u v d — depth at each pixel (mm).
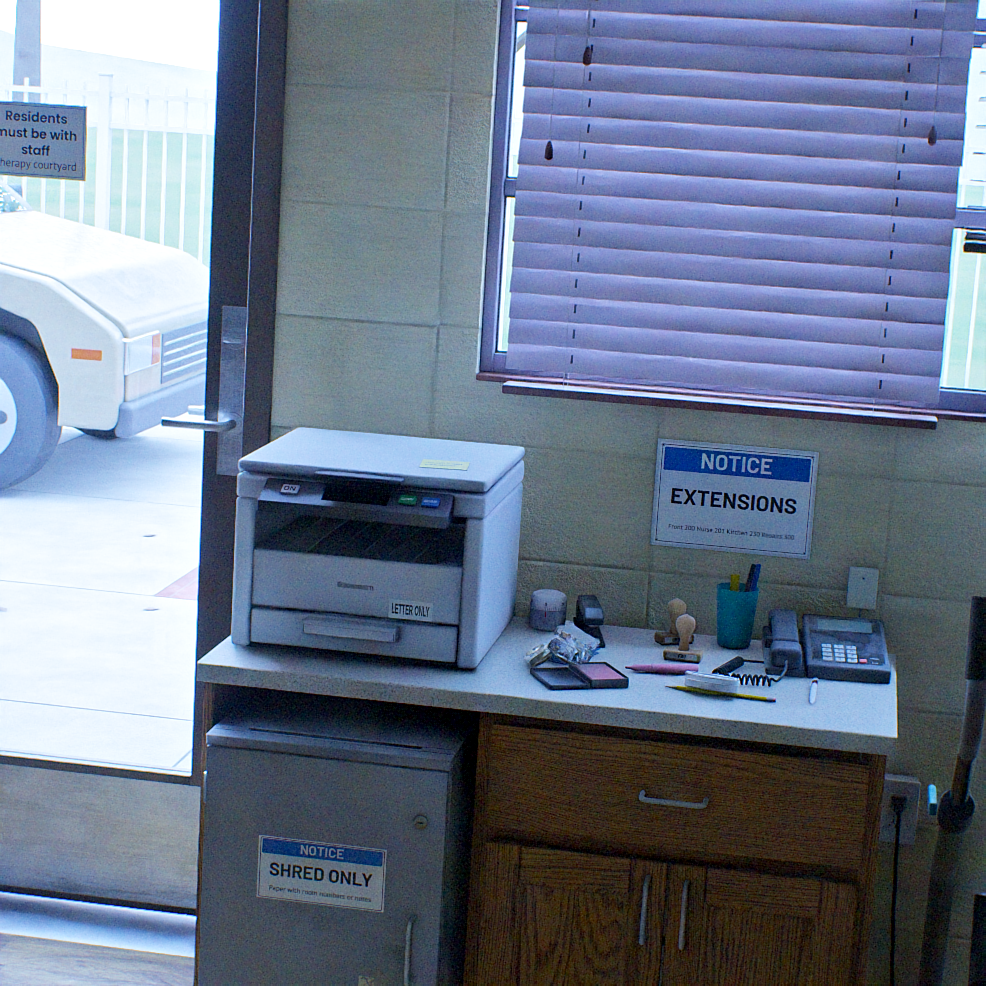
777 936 3357
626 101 3738
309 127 3875
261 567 3482
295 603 3482
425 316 3896
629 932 3388
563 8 3722
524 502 3921
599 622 3642
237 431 4138
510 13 3806
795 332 3749
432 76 3822
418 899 3339
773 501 3839
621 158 3753
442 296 3884
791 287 3734
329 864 3354
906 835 3856
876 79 3652
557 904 3410
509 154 3865
